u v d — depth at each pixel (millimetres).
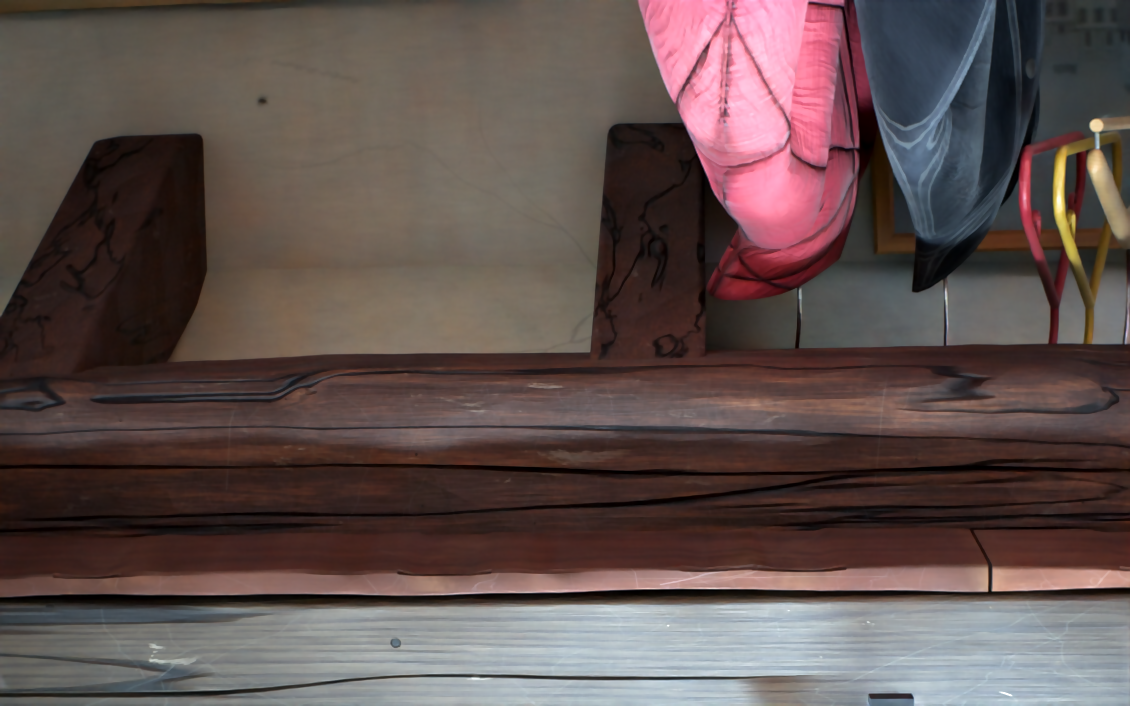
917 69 2035
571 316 2628
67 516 2124
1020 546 2026
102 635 1987
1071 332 2587
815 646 1973
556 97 2673
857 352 2167
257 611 1981
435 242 2708
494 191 2696
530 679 1985
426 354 2208
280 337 2613
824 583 1961
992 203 2223
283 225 2709
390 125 2684
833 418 2082
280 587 1973
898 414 2079
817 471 2094
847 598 1965
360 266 2716
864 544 2033
